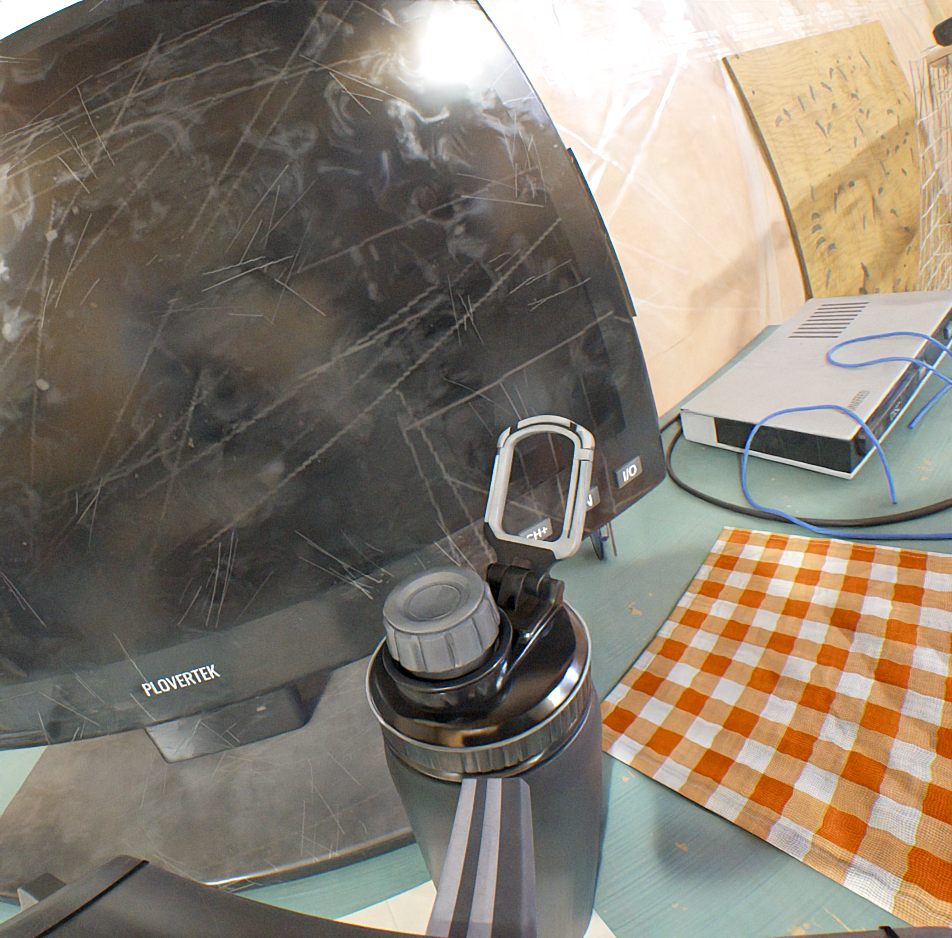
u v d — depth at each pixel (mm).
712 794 92
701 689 146
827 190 403
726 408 304
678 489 316
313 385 259
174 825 231
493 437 252
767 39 430
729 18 437
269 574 261
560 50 459
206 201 261
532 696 81
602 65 450
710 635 172
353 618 259
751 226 444
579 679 79
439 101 251
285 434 260
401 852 169
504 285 250
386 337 256
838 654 91
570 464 248
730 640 157
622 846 102
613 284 245
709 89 443
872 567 104
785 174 415
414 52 252
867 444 147
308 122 257
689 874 69
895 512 110
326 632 260
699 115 441
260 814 221
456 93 250
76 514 268
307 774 242
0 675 273
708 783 98
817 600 124
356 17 254
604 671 212
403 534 256
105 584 267
